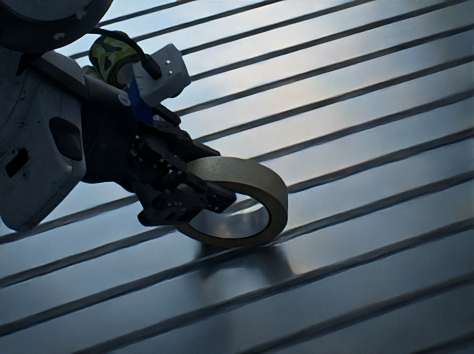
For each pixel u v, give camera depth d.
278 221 0.632
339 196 0.698
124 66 0.840
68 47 0.896
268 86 0.817
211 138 0.775
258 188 0.599
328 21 0.878
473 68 0.798
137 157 0.537
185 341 0.612
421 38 0.841
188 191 0.572
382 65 0.816
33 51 0.393
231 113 0.789
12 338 0.632
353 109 0.774
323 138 0.755
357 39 0.850
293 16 0.892
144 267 0.666
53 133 0.448
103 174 0.518
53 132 0.448
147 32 0.900
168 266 0.664
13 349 0.624
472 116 0.750
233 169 0.603
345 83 0.802
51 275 0.671
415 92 0.782
